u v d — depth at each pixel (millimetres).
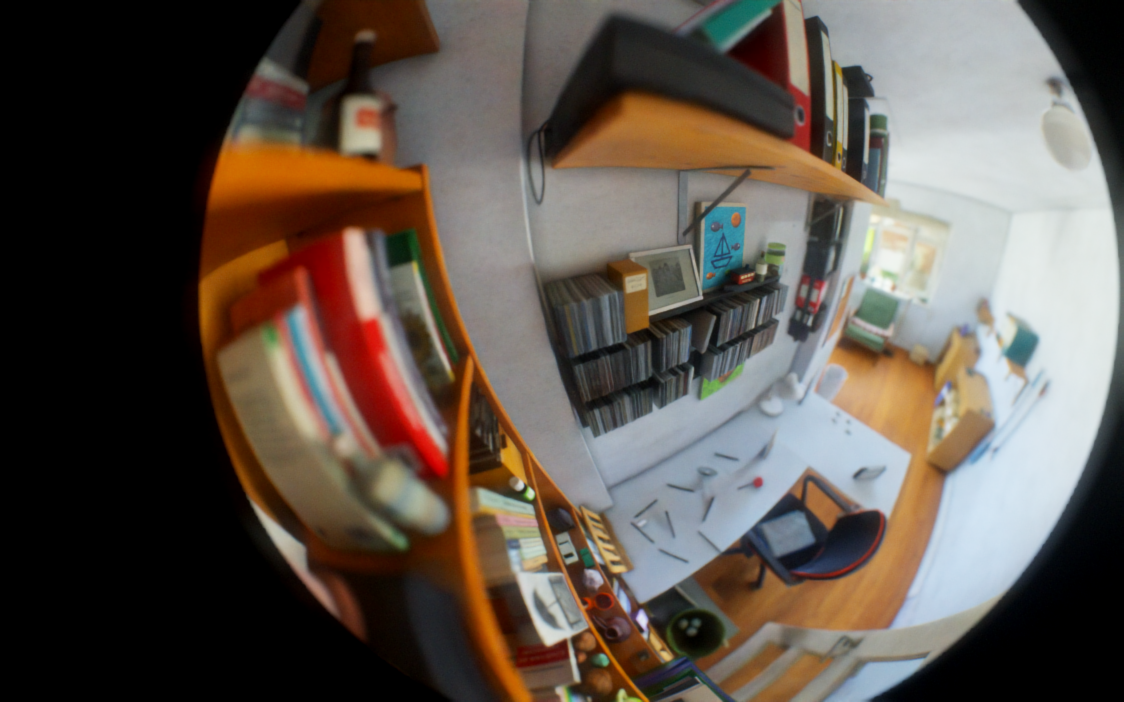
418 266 218
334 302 79
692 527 815
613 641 197
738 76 167
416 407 139
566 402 550
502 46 221
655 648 218
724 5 137
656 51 124
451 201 285
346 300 86
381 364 107
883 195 796
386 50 95
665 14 393
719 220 712
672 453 1207
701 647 288
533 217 461
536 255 494
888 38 290
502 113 277
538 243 487
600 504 852
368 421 93
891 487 732
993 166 546
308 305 58
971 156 656
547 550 245
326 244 71
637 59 121
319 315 69
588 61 142
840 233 1211
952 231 1926
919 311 2614
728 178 716
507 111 280
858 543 465
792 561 663
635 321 558
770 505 871
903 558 513
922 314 2569
